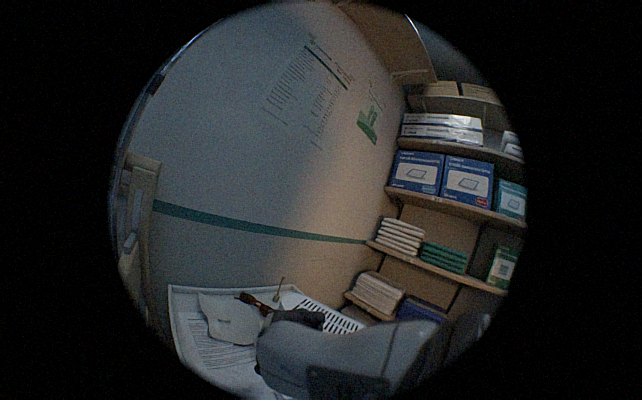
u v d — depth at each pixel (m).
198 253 0.344
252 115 0.363
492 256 0.493
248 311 0.338
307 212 0.582
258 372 0.085
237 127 0.347
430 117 0.794
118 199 0.133
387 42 0.540
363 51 0.570
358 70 0.581
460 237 0.773
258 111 0.369
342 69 0.516
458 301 0.647
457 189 0.649
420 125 0.838
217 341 0.218
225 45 0.229
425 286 0.845
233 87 0.302
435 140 0.759
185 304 0.267
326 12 0.351
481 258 0.627
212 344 0.202
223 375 0.135
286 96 0.408
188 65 0.194
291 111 0.434
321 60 0.441
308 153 0.521
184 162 0.281
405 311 0.685
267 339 0.068
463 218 0.760
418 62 0.584
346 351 0.051
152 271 0.246
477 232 0.692
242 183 0.397
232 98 0.312
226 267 0.409
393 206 1.162
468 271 0.663
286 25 0.300
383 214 1.085
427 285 0.838
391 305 0.749
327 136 0.557
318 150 0.545
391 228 0.909
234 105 0.322
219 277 0.397
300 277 0.642
